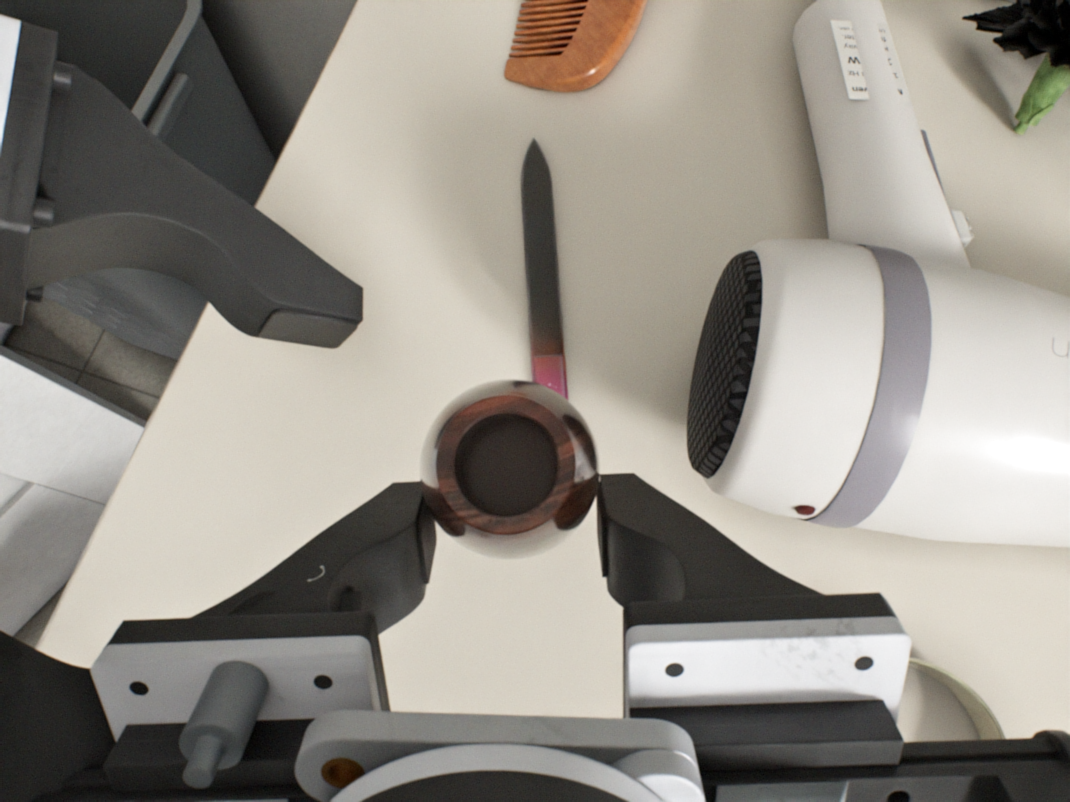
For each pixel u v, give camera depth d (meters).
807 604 0.131
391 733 0.110
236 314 0.184
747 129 0.336
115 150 0.162
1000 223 0.318
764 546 0.288
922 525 0.236
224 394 0.316
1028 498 0.223
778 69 0.344
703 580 0.154
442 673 0.282
